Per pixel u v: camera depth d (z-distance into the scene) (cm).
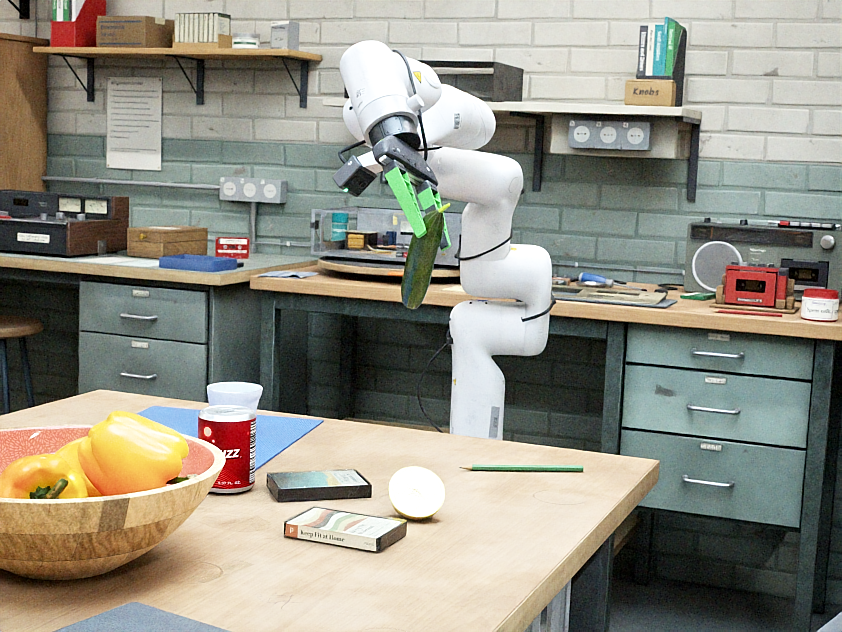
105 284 356.9
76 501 107.0
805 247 325.9
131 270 351.2
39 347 444.5
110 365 359.2
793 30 340.4
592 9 359.8
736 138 349.0
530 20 367.2
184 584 117.2
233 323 357.5
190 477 118.8
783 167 345.4
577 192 367.2
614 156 362.5
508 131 372.8
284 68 398.0
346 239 364.5
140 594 114.1
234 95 405.2
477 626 109.7
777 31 342.0
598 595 168.5
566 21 363.4
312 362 405.2
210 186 408.5
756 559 359.5
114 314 356.9
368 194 392.0
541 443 379.5
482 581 121.2
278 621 109.0
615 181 363.1
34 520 107.2
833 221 342.3
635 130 334.4
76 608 110.1
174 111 414.0
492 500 149.4
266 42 399.0
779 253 328.7
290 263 377.7
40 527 107.8
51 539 109.0
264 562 124.2
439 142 195.1
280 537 132.2
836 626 132.1
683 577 367.9
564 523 141.3
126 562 118.3
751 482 301.0
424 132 174.2
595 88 362.0
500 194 207.8
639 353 307.6
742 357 297.4
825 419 291.0
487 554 129.4
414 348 391.6
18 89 416.6
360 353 398.4
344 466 162.5
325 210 345.5
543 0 364.9
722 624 335.2
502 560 127.7
